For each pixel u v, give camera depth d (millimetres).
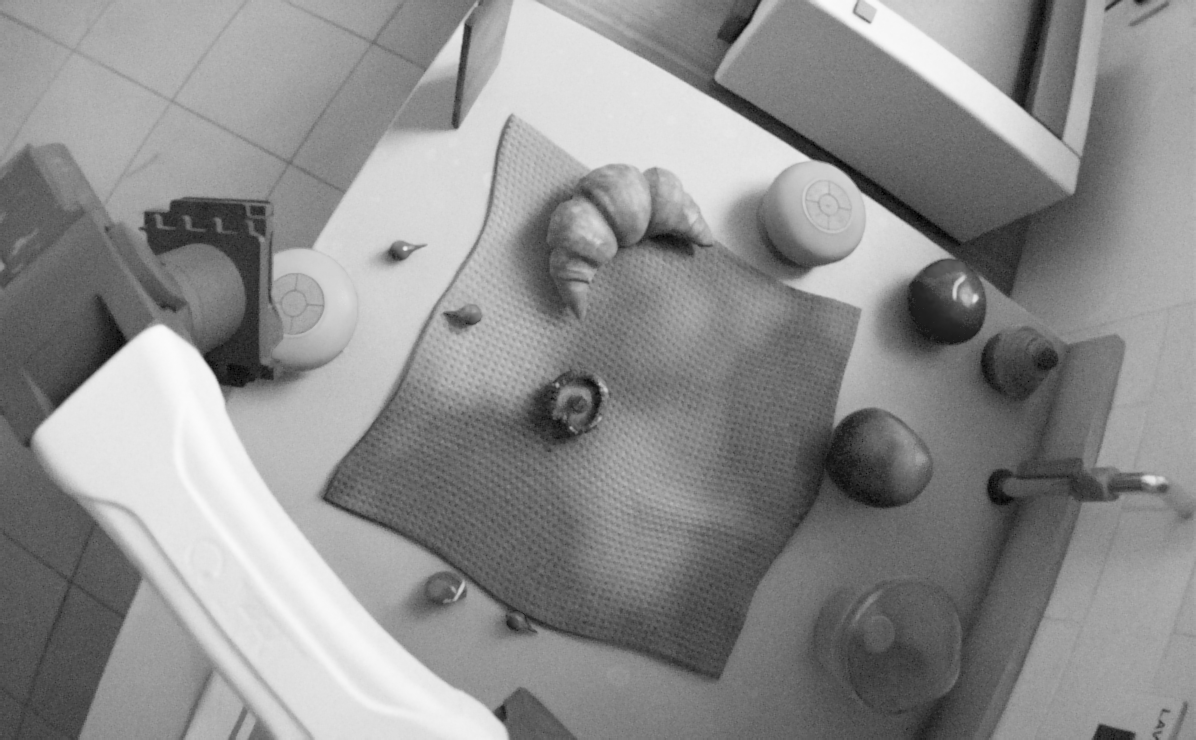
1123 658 506
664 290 647
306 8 1518
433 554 588
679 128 670
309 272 538
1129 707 463
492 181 630
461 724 239
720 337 653
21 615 1256
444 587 567
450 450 597
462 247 619
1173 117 717
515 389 613
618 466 622
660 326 643
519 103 643
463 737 236
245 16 1488
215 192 1440
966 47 722
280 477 570
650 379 636
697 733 613
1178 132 701
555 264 605
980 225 835
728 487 640
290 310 531
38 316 235
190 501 235
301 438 577
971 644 665
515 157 633
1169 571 505
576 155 647
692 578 625
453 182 623
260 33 1491
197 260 378
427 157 621
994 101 688
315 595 240
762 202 678
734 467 643
